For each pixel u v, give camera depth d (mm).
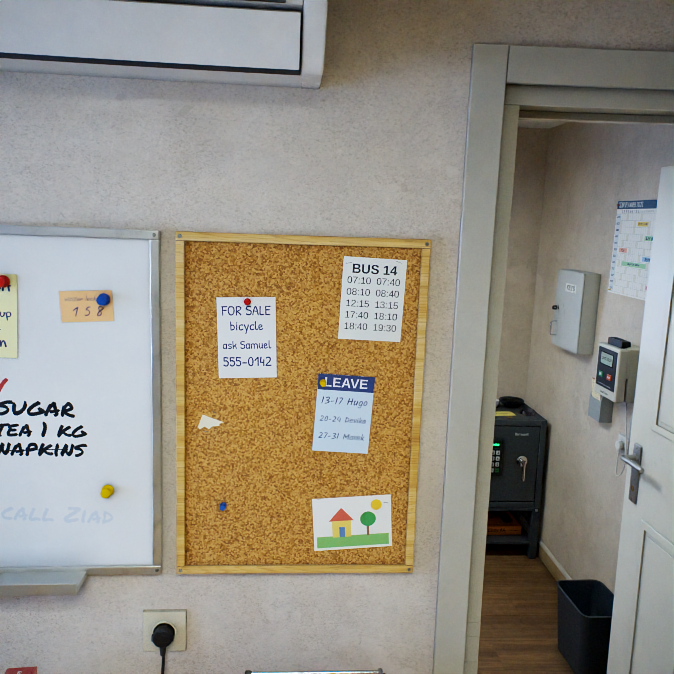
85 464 1235
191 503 1259
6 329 1183
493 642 3007
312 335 1221
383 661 1359
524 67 1169
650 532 2284
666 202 2232
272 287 1201
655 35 1188
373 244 1195
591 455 3185
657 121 1269
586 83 1181
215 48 1000
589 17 1175
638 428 2371
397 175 1198
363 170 1193
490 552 3823
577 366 3353
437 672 1357
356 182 1196
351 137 1182
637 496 2373
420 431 1283
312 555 1293
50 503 1243
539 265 3885
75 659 1313
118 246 1173
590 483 3190
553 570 3580
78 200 1169
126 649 1317
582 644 2745
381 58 1163
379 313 1222
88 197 1170
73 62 1033
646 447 2321
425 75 1173
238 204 1188
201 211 1186
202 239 1174
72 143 1153
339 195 1197
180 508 1254
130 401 1221
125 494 1250
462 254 1217
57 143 1152
